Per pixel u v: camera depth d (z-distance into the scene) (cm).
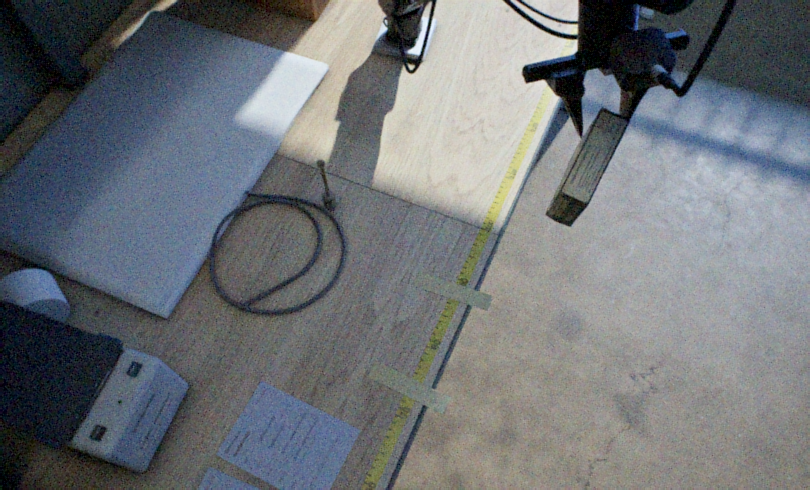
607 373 170.2
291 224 93.8
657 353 172.4
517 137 100.3
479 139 100.3
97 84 105.9
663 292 180.8
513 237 190.3
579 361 171.9
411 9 99.9
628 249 187.5
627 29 57.3
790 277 182.1
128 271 89.3
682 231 190.0
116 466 78.1
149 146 99.6
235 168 97.2
